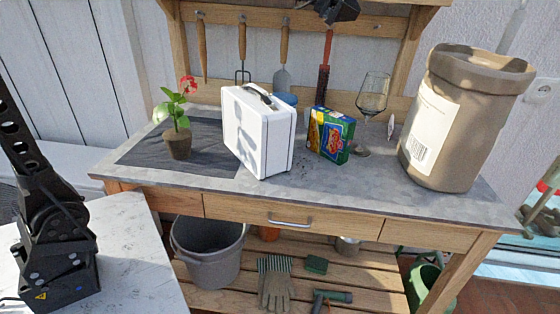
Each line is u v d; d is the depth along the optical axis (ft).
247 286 3.681
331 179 2.346
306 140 2.889
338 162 2.514
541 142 3.459
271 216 2.280
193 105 3.486
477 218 2.042
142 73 3.571
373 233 2.305
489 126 1.906
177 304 1.531
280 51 2.994
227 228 3.936
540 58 2.957
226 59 3.412
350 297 3.494
